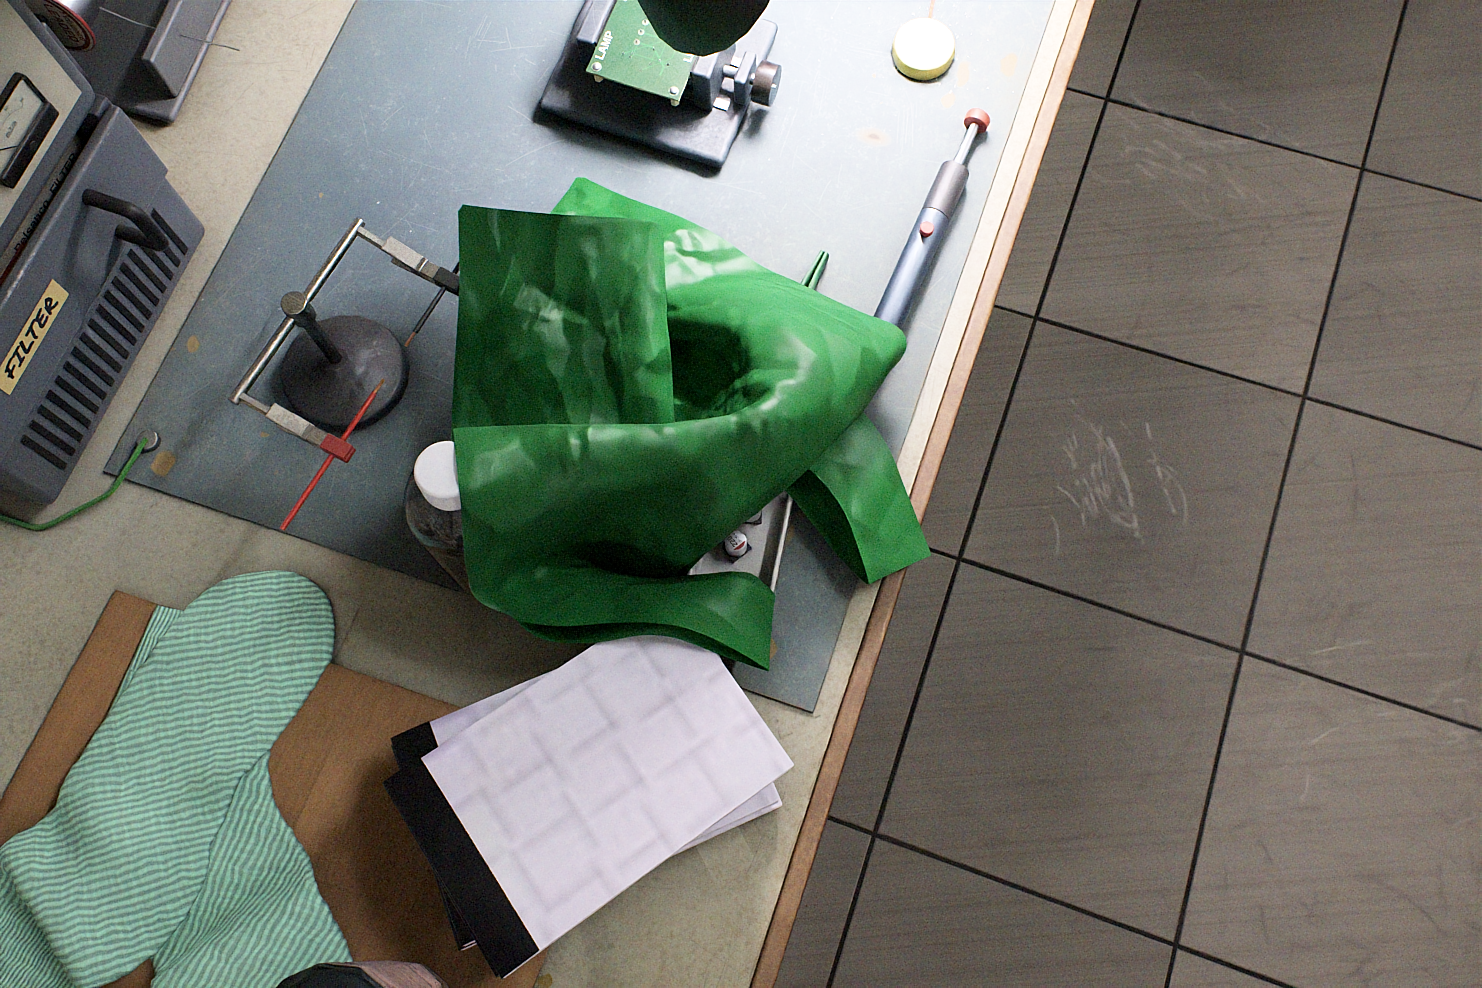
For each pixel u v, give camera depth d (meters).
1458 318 1.668
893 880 1.446
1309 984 1.417
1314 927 1.435
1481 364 1.648
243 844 0.690
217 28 0.855
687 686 0.675
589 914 0.632
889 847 1.457
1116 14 1.812
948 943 1.426
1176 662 1.526
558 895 0.633
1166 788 1.480
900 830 1.464
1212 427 1.620
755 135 0.838
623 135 0.828
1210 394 1.634
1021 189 0.829
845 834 1.461
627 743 0.662
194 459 0.766
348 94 0.845
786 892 0.692
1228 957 1.425
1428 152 1.744
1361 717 1.508
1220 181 1.730
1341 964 1.424
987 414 1.624
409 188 0.824
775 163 0.832
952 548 1.568
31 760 0.709
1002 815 1.470
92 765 0.697
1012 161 0.835
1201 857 1.457
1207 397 1.633
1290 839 1.464
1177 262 1.692
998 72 0.854
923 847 1.458
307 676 0.718
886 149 0.835
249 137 0.837
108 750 0.701
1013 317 1.667
